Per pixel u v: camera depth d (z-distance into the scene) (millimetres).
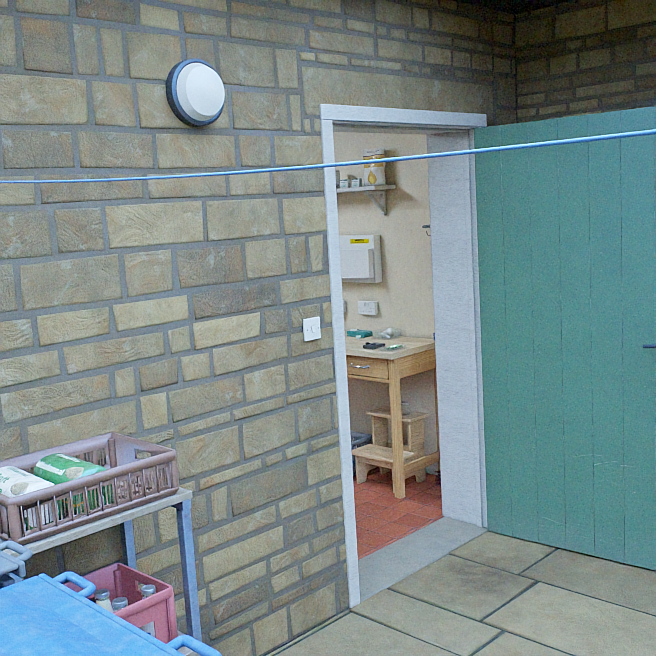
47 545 2127
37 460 2479
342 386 3447
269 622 3241
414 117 3682
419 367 4915
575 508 3943
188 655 2470
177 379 2866
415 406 5285
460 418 4366
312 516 3379
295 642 3334
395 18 3568
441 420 4456
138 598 2593
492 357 4119
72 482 2180
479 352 4223
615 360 3708
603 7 3897
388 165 5157
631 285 3611
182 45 2806
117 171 2658
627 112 3514
